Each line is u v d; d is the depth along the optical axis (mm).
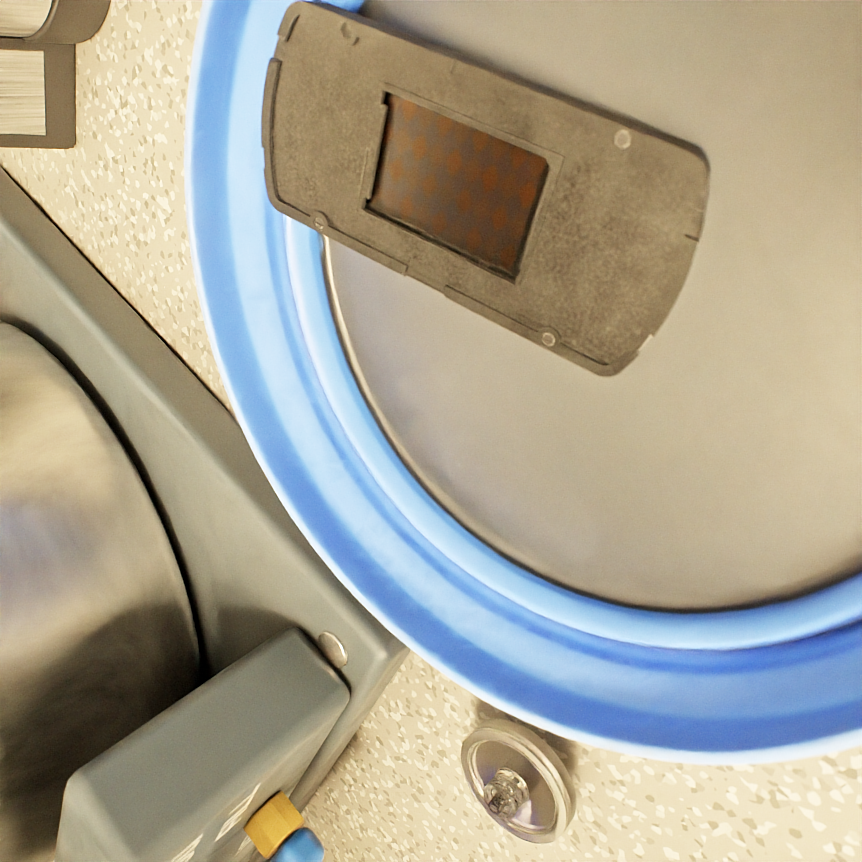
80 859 186
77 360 269
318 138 162
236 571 244
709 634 151
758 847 172
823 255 123
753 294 131
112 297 269
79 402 257
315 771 256
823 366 128
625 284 139
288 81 161
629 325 142
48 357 266
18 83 236
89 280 271
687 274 132
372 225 164
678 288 133
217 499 238
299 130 164
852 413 128
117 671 242
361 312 196
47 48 237
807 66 116
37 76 239
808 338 128
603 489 164
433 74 143
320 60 154
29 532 227
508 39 145
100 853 173
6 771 218
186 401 247
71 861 193
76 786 176
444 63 140
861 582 131
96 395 268
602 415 157
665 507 156
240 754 194
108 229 266
